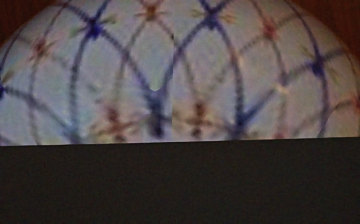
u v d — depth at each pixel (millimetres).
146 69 246
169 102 243
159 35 252
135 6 261
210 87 244
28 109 252
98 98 246
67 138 245
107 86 246
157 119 242
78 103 247
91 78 248
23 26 287
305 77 253
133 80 245
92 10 265
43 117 249
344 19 366
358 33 367
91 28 258
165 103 243
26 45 267
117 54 250
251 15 261
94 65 250
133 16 258
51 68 254
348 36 367
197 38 251
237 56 249
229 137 241
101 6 266
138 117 242
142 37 252
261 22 260
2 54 276
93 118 244
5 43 286
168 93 244
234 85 245
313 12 366
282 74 250
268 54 252
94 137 243
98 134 243
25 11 369
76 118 245
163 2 261
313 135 247
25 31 278
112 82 246
